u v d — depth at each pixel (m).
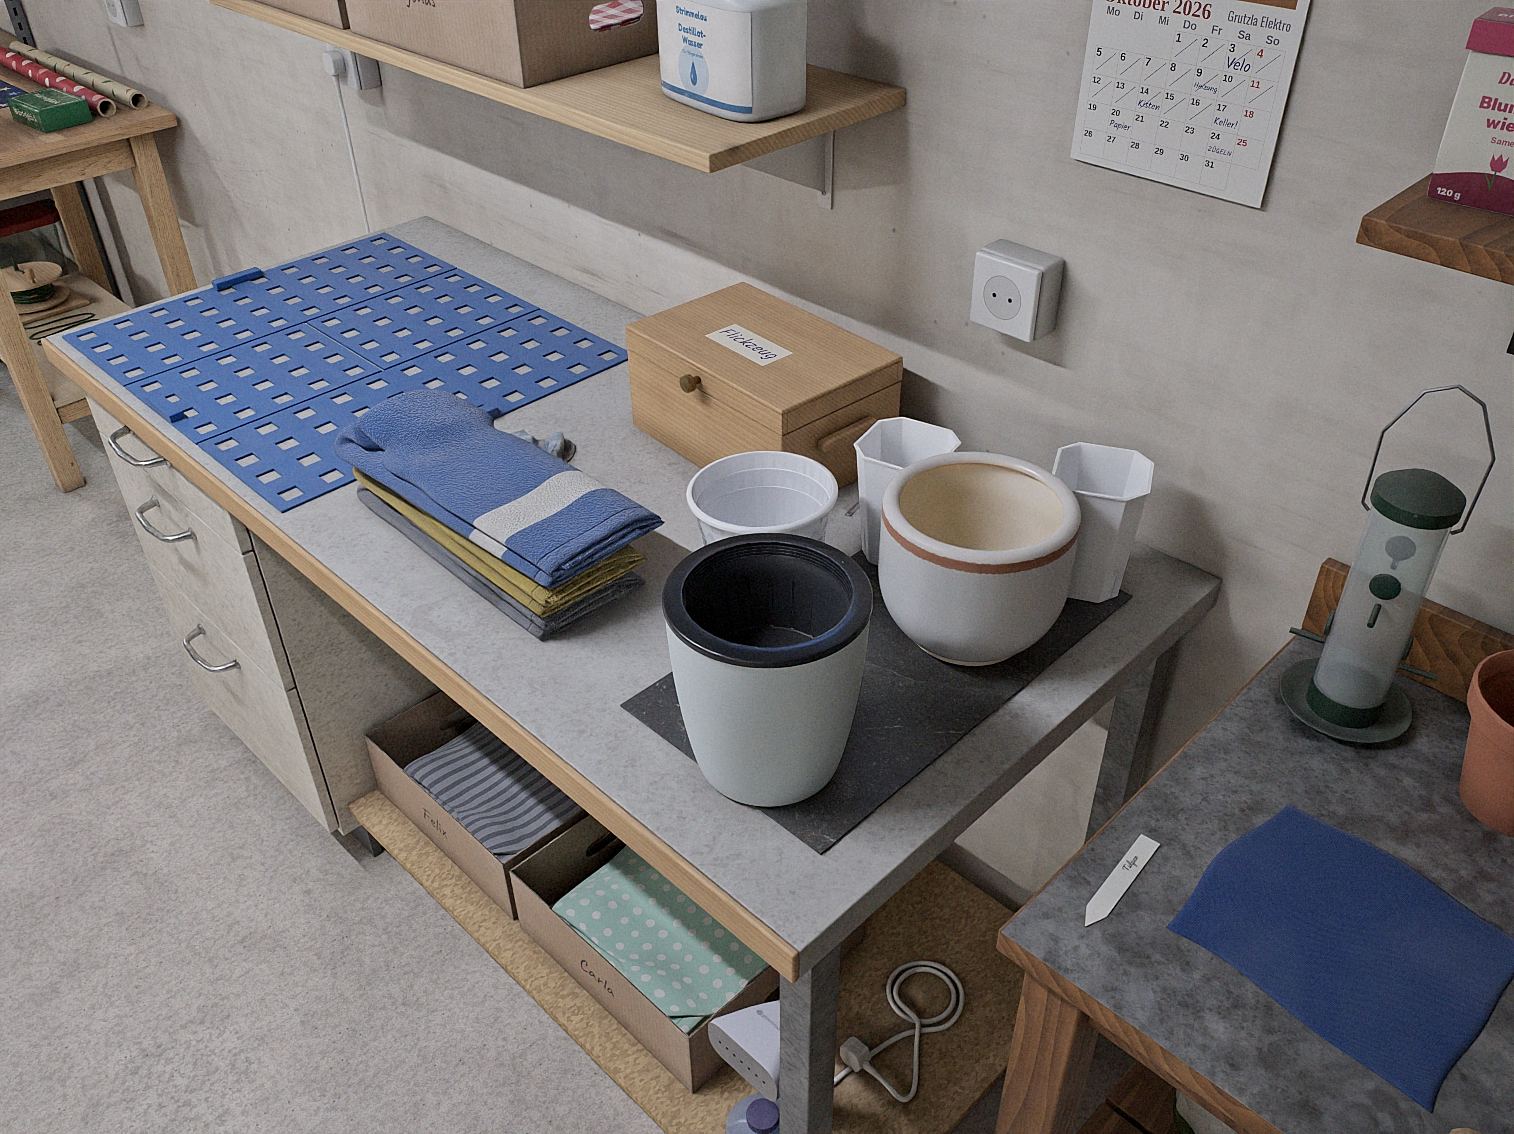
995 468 1.306
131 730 2.462
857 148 1.511
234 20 2.538
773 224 1.672
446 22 1.487
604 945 1.774
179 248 3.101
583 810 1.909
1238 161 1.177
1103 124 1.260
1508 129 0.905
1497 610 1.192
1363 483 1.234
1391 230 0.927
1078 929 1.024
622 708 1.243
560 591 1.294
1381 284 1.138
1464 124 0.922
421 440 1.452
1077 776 1.714
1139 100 1.222
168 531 1.994
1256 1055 0.932
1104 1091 1.826
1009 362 1.486
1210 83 1.165
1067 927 1.026
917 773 1.163
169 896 2.134
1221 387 1.300
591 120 1.355
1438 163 0.946
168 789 2.333
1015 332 1.397
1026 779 1.793
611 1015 1.766
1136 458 1.338
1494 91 0.900
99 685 2.569
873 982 1.806
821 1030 1.178
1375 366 1.175
